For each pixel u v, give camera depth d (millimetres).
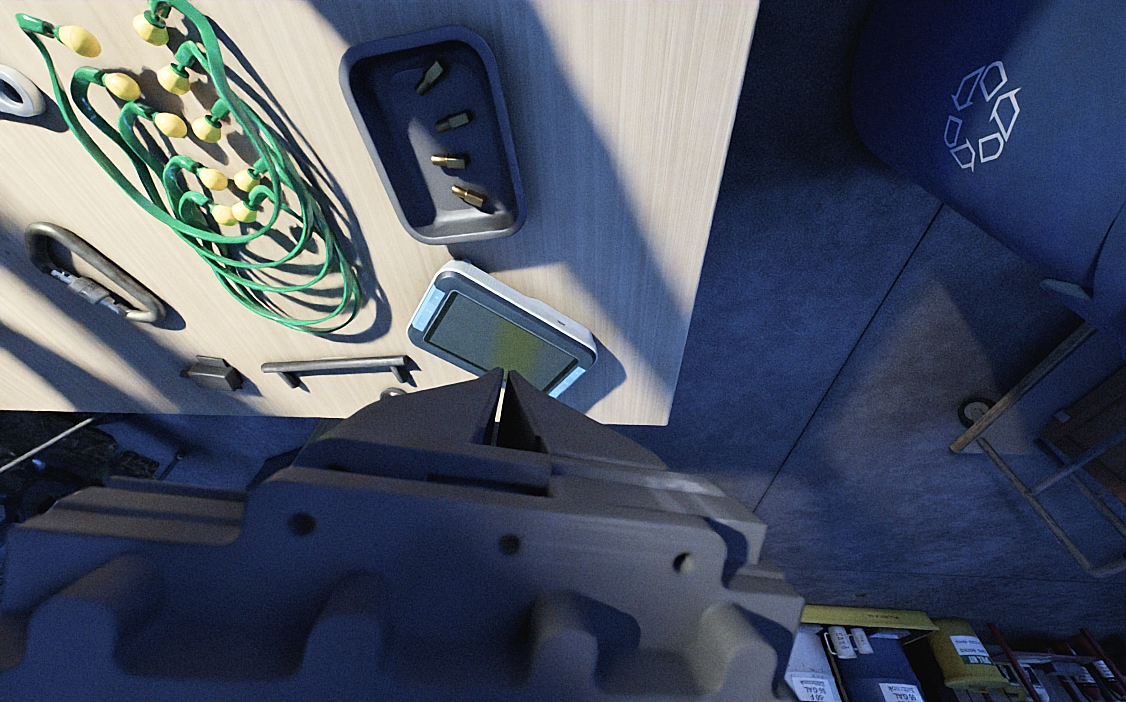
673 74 227
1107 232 447
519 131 253
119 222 316
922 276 1252
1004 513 2196
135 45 234
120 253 336
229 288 331
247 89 246
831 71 915
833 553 2692
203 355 418
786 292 1323
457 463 51
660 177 266
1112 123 424
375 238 311
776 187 1097
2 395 493
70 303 379
